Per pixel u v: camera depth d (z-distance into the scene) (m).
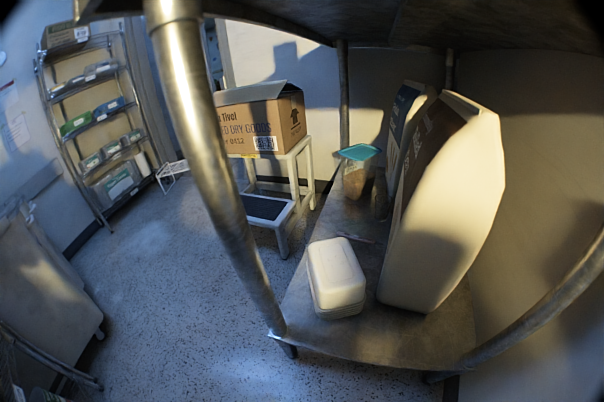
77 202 1.105
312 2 0.240
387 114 0.897
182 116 0.140
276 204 0.920
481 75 0.435
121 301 0.790
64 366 0.315
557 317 0.139
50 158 0.797
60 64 0.588
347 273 0.419
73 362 0.394
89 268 0.974
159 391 0.482
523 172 0.301
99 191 1.136
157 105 1.408
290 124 0.776
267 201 0.945
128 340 0.630
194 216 1.298
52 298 0.377
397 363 0.352
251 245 0.251
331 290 0.393
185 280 0.896
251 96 0.695
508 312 0.288
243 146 0.821
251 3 0.216
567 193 0.160
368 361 0.369
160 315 0.744
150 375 0.526
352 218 0.736
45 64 0.459
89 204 1.201
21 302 0.238
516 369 0.188
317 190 1.339
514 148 0.331
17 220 0.259
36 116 0.574
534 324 0.151
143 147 1.664
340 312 0.446
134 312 0.746
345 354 0.390
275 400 0.493
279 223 0.822
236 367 0.585
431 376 0.423
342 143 0.980
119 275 0.928
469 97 0.564
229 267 0.945
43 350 0.273
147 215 1.389
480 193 0.214
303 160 1.237
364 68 0.790
